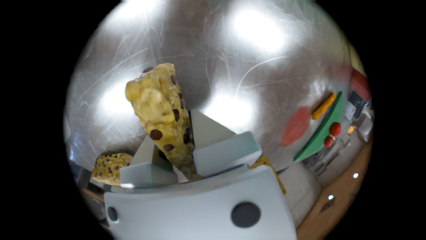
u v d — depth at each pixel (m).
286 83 0.089
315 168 3.526
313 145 0.276
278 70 0.078
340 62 0.080
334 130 0.218
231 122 0.103
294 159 0.293
